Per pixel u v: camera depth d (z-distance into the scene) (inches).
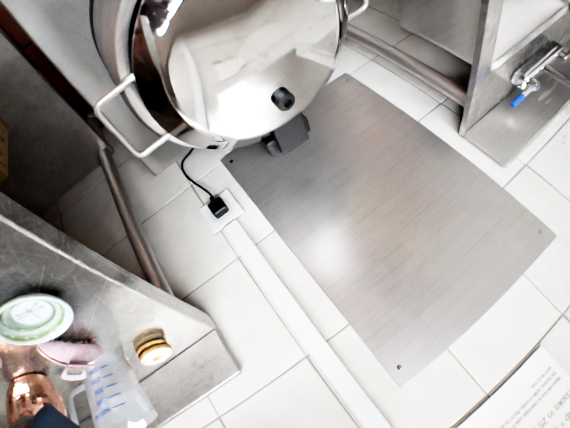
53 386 16.87
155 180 36.25
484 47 20.36
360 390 21.00
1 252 11.04
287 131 25.07
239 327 26.22
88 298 15.56
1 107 27.02
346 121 32.60
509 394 18.56
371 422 19.83
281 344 24.76
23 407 14.53
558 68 28.01
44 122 30.80
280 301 25.45
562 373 17.93
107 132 43.46
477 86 23.49
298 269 27.21
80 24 20.85
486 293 22.04
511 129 26.49
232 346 25.63
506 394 18.62
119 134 19.31
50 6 18.77
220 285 28.35
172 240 31.87
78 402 21.99
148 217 34.09
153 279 26.50
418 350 21.70
